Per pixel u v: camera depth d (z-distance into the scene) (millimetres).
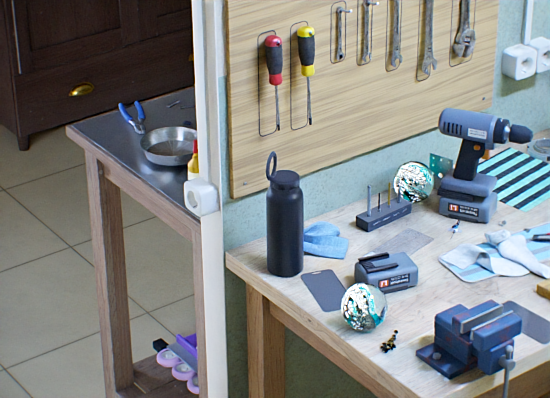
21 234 4814
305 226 3130
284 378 3182
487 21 3238
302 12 2899
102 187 3550
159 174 3297
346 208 3197
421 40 3136
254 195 3039
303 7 2895
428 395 2608
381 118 3158
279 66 2864
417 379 2649
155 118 3548
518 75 3324
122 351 3808
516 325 2615
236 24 2809
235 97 2882
